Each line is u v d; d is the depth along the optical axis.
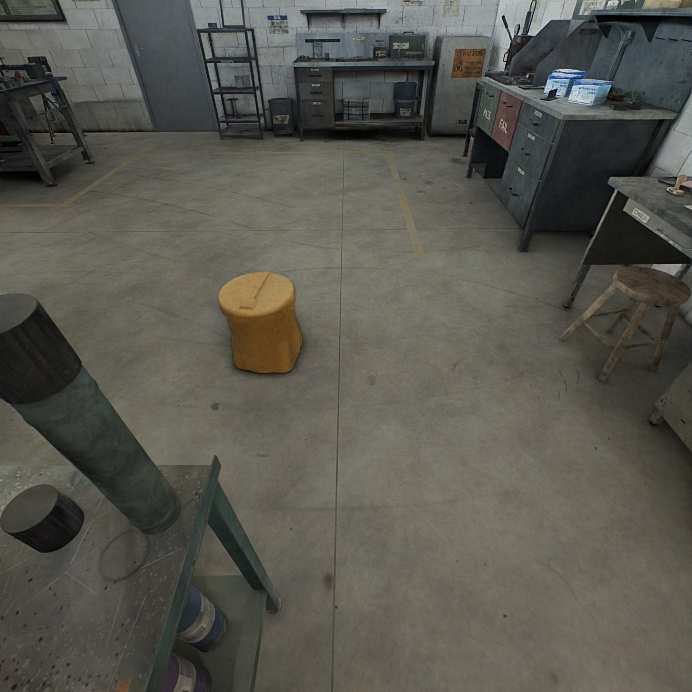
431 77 4.678
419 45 4.654
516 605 1.111
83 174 4.172
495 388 1.754
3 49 4.989
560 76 2.520
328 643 1.047
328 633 1.064
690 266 2.027
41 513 0.469
